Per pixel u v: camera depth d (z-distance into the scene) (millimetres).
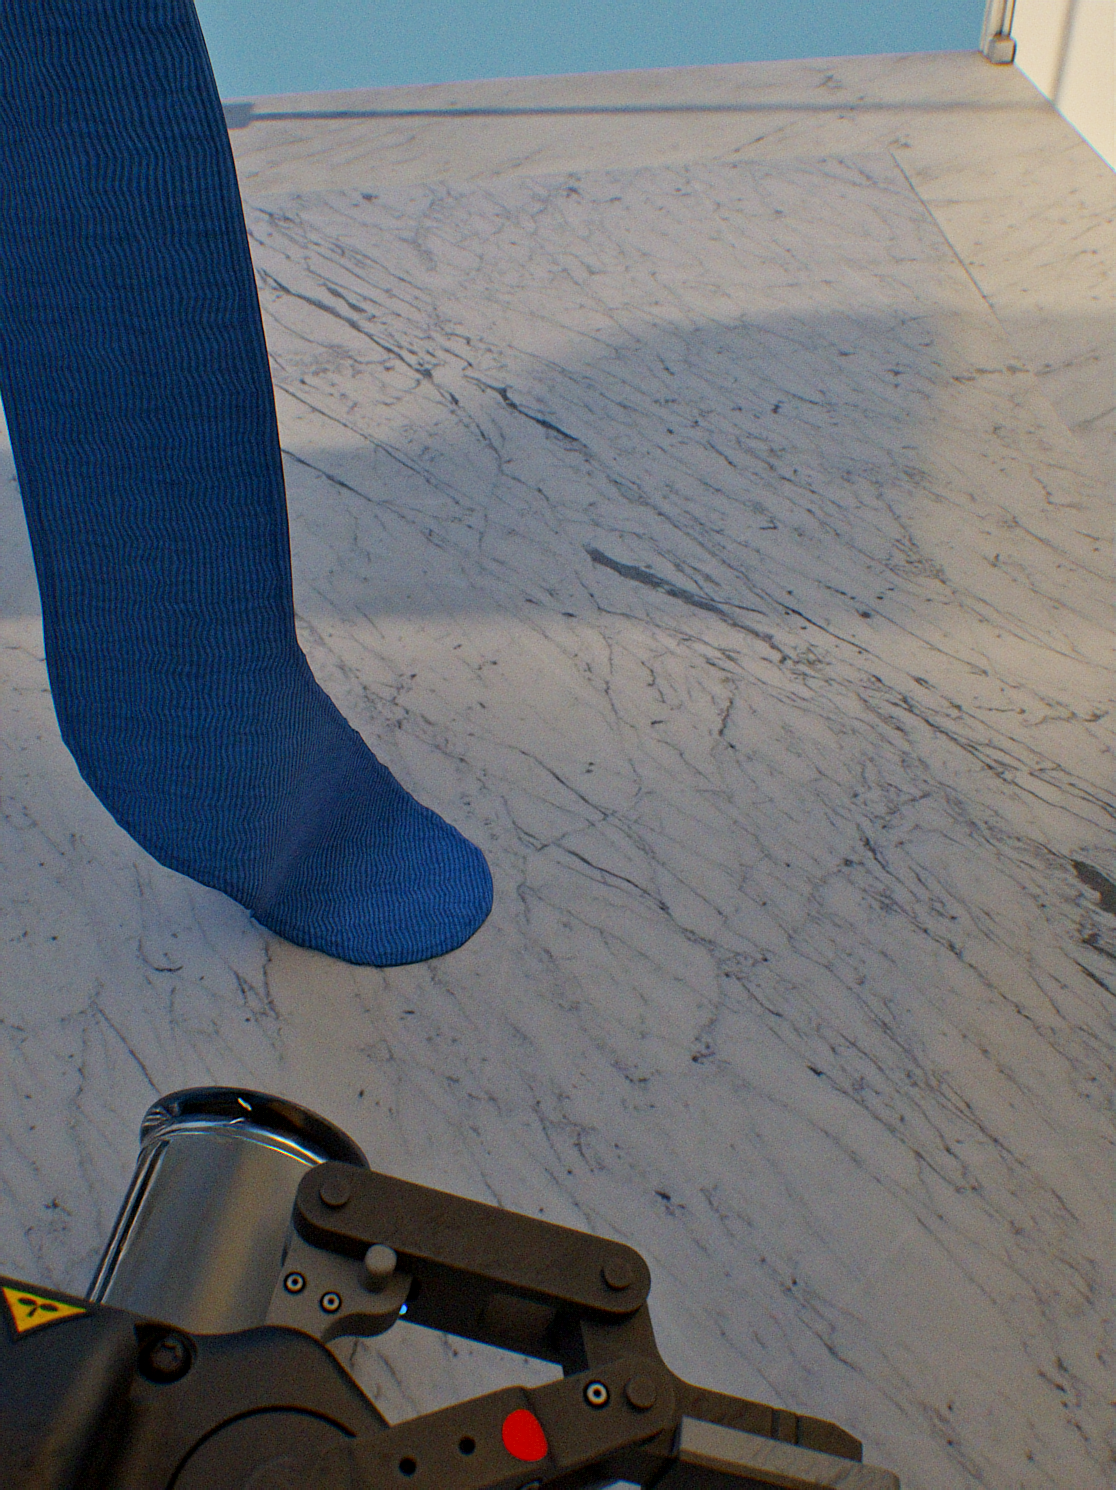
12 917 589
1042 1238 474
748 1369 446
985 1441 428
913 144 1133
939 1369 444
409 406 868
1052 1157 495
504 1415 210
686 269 986
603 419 849
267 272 1006
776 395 862
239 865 514
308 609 729
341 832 589
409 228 1049
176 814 502
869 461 808
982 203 1050
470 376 891
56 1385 182
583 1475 231
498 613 721
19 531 788
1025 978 550
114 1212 492
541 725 661
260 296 979
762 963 559
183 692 482
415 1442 204
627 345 912
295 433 850
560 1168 499
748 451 819
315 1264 232
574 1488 229
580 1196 491
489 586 737
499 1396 212
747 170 1104
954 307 935
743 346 907
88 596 460
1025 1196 485
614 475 806
